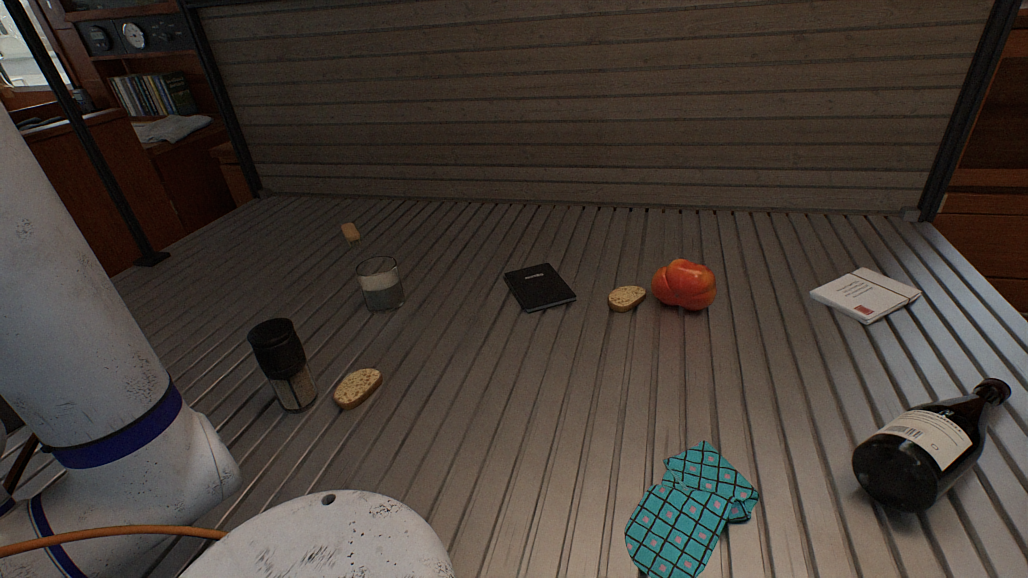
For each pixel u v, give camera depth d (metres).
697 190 1.241
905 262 0.981
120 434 0.410
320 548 0.253
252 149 1.543
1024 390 0.683
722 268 1.039
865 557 0.513
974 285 0.898
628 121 1.196
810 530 0.541
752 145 1.151
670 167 1.228
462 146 1.348
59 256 0.357
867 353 0.770
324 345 0.910
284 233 1.350
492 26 1.164
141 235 1.229
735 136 1.150
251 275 1.159
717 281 0.976
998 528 0.527
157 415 0.434
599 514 0.577
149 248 1.249
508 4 1.129
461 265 1.116
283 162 1.538
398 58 1.265
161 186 1.658
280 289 1.089
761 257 1.064
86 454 0.404
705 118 1.147
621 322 0.888
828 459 0.615
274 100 1.428
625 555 0.534
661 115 1.169
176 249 1.317
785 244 1.080
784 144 1.131
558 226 1.253
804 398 0.718
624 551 0.538
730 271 1.004
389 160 1.433
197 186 1.897
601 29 1.106
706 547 0.532
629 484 0.607
